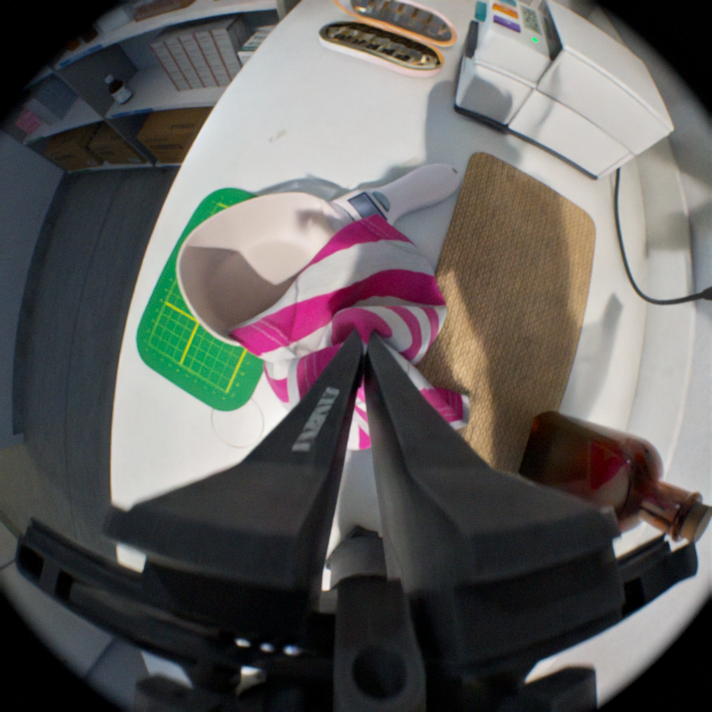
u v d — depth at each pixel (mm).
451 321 230
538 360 233
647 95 100
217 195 223
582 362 237
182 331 224
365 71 227
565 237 232
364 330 89
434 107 230
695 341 171
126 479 227
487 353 231
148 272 225
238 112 225
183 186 225
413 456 52
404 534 53
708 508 62
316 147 228
